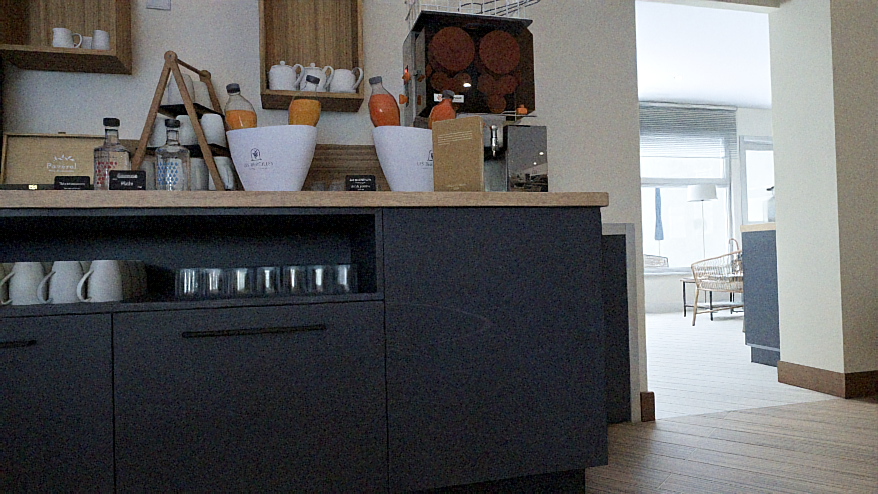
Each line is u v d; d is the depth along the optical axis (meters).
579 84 2.537
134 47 2.083
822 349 2.987
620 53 2.593
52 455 1.350
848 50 2.930
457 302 1.611
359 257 1.894
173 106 1.852
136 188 1.570
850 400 2.821
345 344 1.529
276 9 2.201
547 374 1.675
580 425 1.699
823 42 2.946
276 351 1.484
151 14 2.100
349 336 1.532
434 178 1.718
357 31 2.095
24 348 1.341
